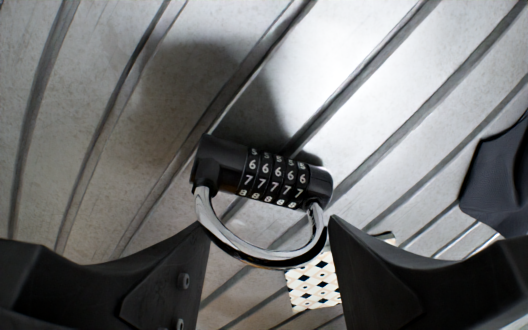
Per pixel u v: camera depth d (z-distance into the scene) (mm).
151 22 135
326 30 144
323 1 135
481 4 135
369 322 88
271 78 158
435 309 52
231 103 165
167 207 205
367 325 90
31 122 170
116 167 183
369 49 151
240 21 139
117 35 136
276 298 287
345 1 136
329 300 280
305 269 244
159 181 206
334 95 178
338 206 216
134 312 63
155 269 78
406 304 64
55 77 144
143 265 75
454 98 170
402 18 142
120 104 171
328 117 175
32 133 175
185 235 110
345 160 192
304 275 249
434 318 52
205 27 139
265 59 153
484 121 189
